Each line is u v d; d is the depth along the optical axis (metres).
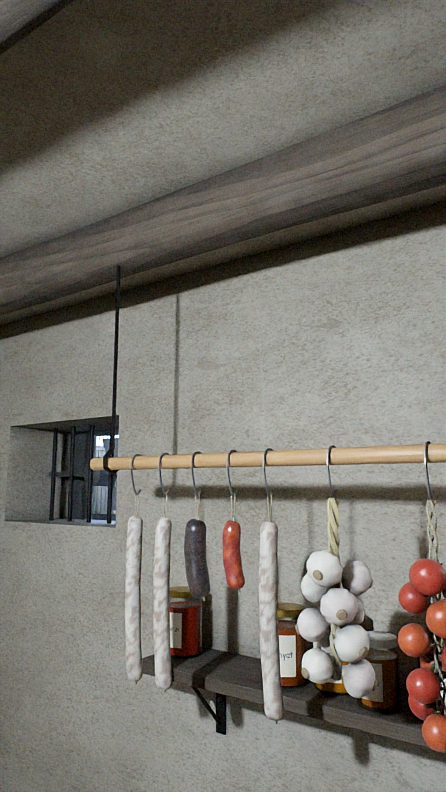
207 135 0.910
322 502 1.185
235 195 0.998
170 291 1.516
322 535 1.176
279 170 0.949
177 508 1.410
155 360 1.517
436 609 0.707
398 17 0.681
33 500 1.912
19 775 1.629
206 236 1.058
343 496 1.160
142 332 1.559
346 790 1.083
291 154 0.937
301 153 0.926
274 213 0.970
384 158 0.843
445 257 1.098
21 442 1.894
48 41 0.721
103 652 1.496
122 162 0.986
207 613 1.319
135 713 1.408
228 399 1.360
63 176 1.032
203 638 1.317
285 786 1.156
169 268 1.458
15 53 0.741
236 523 0.939
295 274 1.293
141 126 0.888
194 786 1.282
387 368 1.139
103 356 1.640
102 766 1.449
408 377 1.112
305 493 1.211
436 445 0.765
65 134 0.909
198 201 1.044
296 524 1.214
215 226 1.031
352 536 1.138
